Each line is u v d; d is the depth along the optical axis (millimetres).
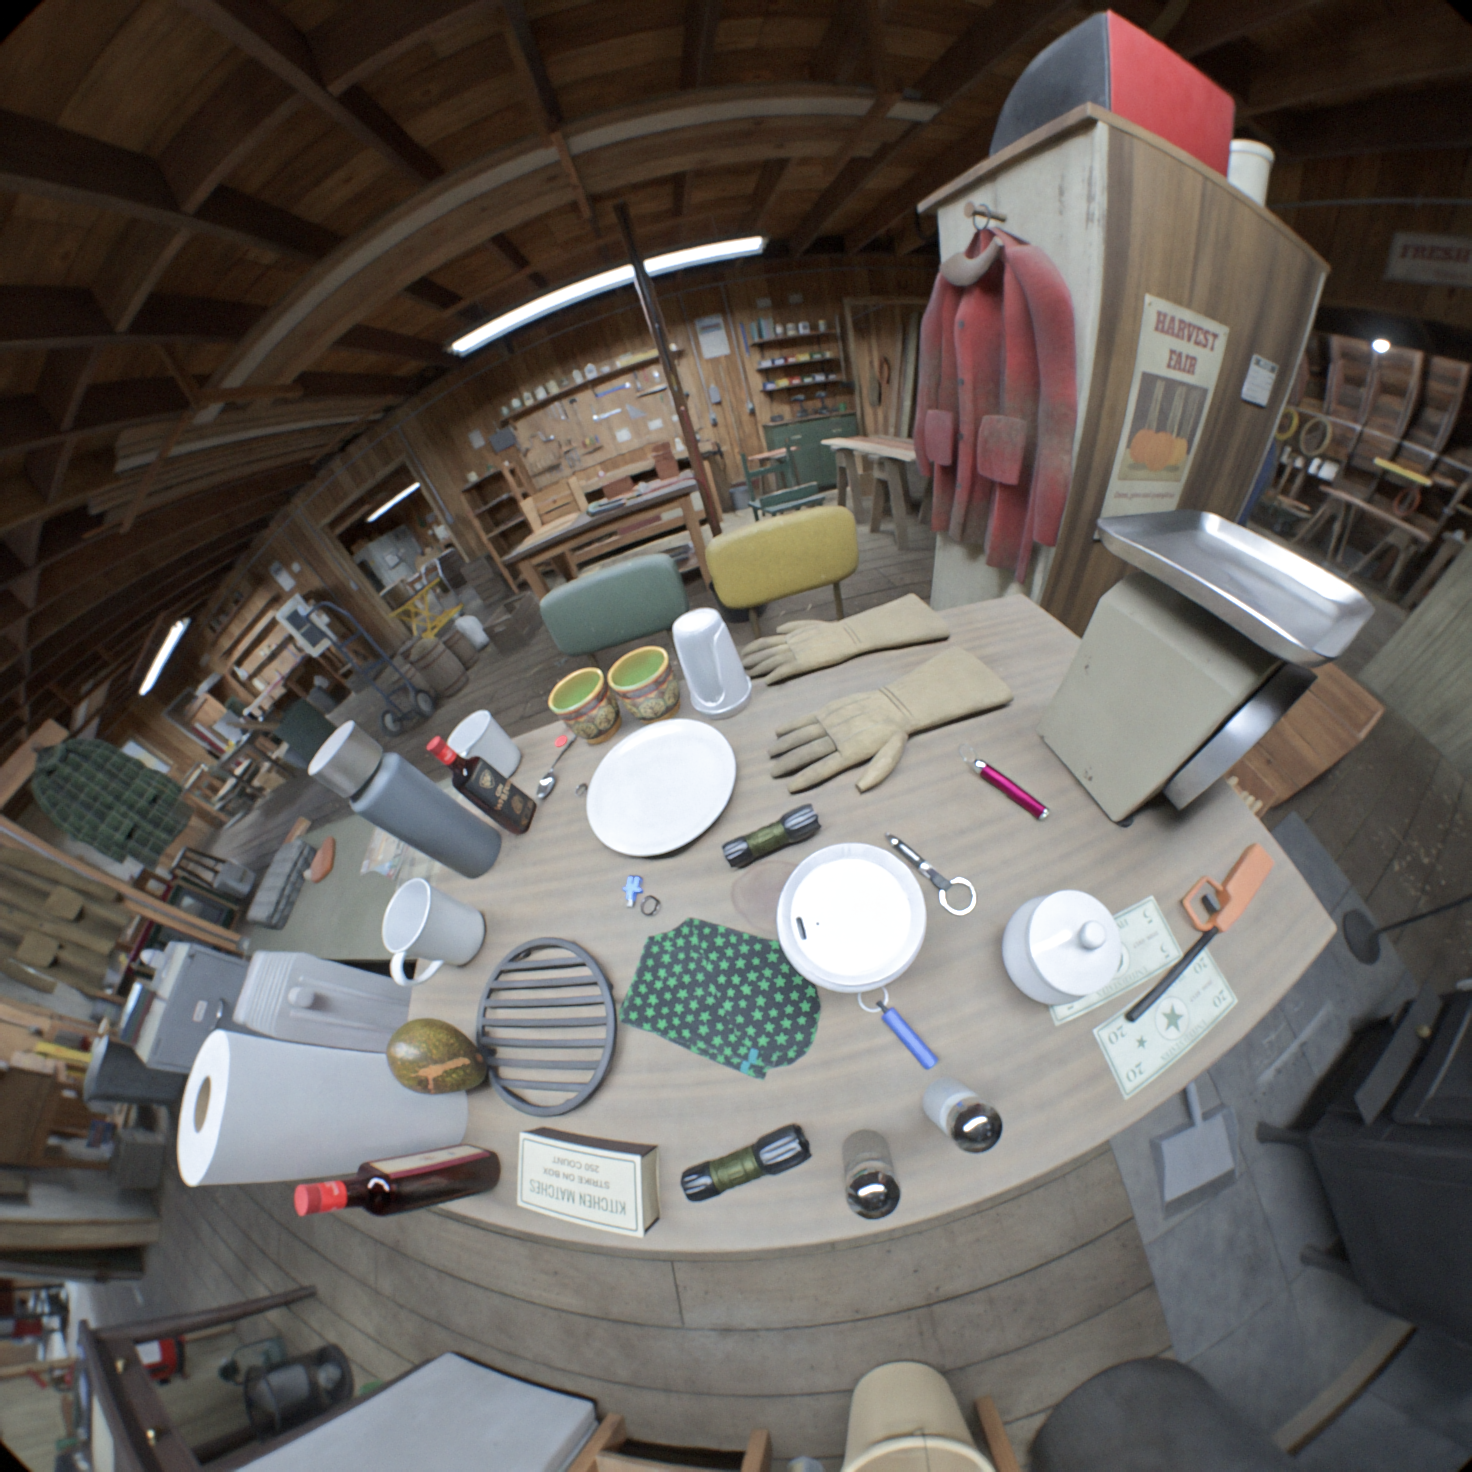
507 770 519
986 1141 120
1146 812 272
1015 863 292
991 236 236
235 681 3267
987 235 239
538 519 2223
